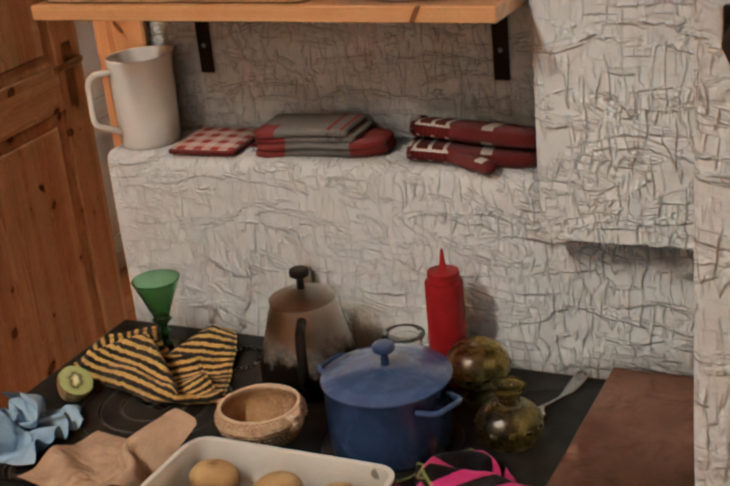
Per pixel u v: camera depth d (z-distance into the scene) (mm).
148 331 2031
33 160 3292
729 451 1229
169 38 2104
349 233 1939
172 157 2035
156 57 2104
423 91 1943
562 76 1628
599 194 1667
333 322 1854
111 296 3641
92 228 3537
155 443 1691
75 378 1928
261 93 2068
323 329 1843
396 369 1684
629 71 1588
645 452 1610
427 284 1812
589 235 1695
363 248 1939
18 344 3283
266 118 2082
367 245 1934
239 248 2041
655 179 1626
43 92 3305
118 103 2048
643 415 1693
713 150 1125
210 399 1875
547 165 1684
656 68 1572
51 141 3354
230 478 1628
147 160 2053
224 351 2005
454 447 1712
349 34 1961
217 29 2058
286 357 1846
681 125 1585
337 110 2019
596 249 1774
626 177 1642
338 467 1617
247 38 2040
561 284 1818
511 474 1622
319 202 1941
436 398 1655
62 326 3448
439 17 1579
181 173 2034
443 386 1658
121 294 3686
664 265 1742
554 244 1798
